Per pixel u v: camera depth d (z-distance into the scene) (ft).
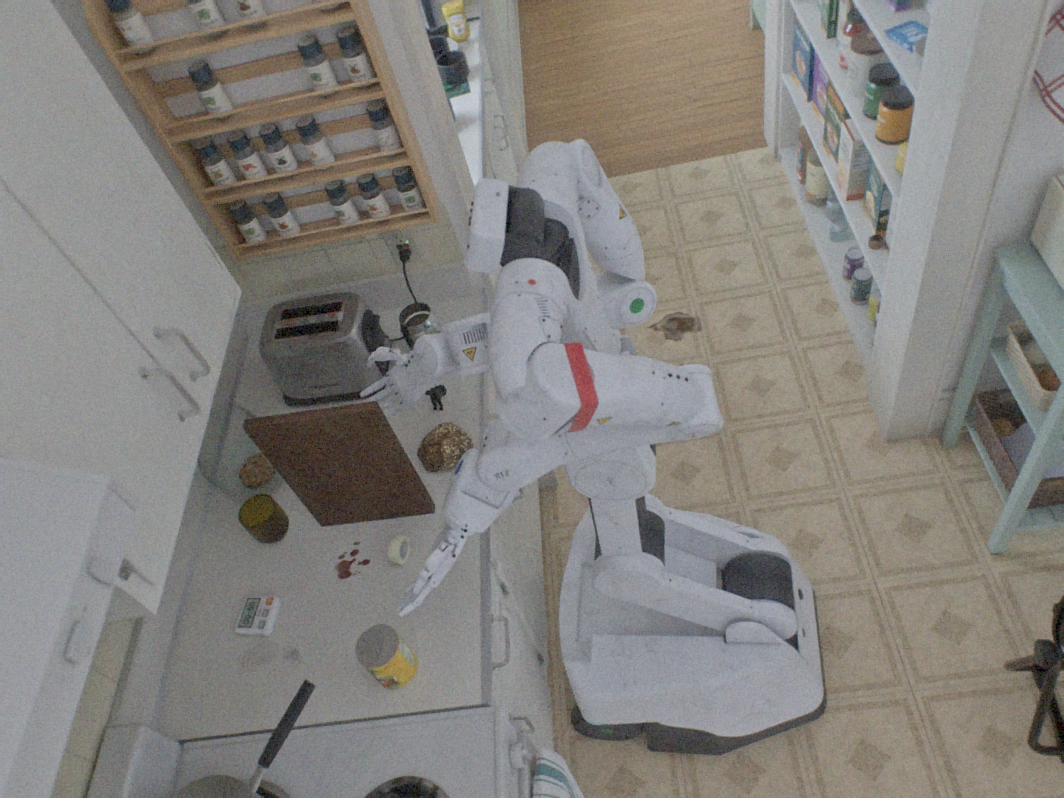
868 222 8.457
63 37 3.414
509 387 3.319
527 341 3.331
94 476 2.613
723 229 10.860
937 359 7.439
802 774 6.657
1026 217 6.290
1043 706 5.894
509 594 6.079
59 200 3.221
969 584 7.334
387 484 5.042
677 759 6.916
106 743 4.344
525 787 4.605
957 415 7.787
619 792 6.847
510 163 10.753
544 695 6.734
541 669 7.025
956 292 6.789
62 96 3.345
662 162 12.012
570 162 4.112
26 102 3.125
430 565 4.190
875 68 7.527
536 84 14.054
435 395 5.761
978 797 6.315
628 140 12.517
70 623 2.354
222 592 5.269
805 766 6.688
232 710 4.748
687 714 6.298
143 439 3.507
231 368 6.431
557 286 3.561
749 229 10.760
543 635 7.178
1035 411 6.578
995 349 7.022
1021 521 7.123
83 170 3.401
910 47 6.566
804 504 8.145
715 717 6.309
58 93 3.323
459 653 4.686
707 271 10.434
